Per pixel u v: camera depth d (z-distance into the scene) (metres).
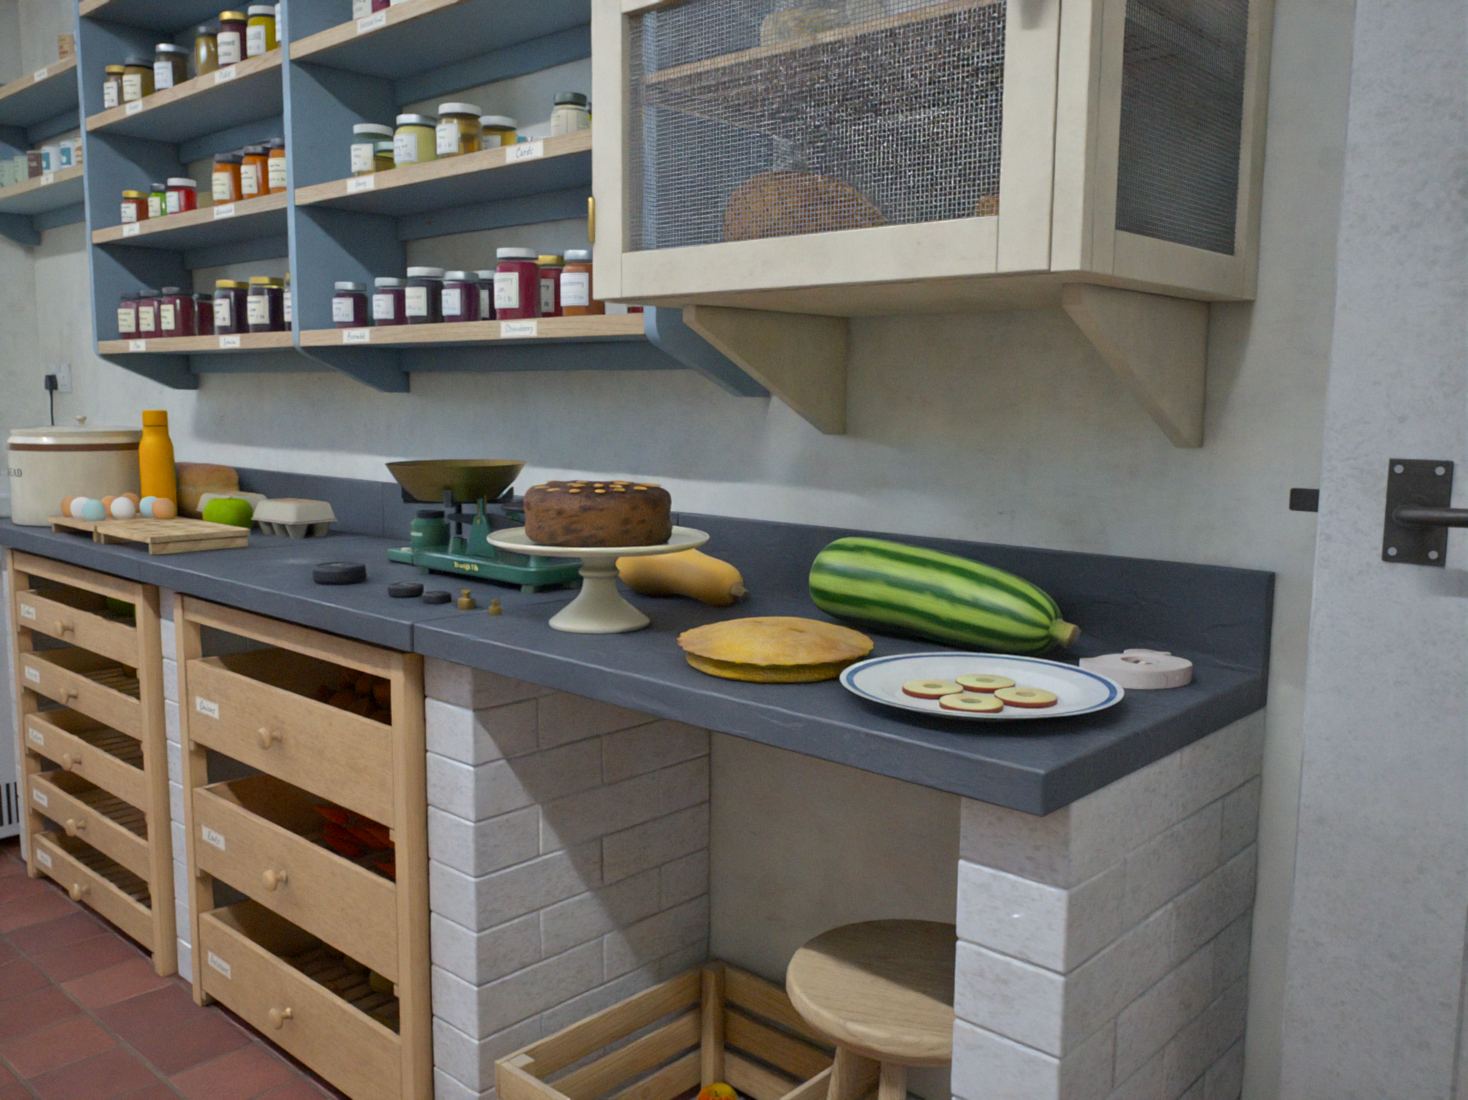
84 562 2.318
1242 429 1.349
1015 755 1.023
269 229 2.585
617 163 1.393
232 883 2.072
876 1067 1.684
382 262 2.354
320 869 1.861
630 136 1.392
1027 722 1.126
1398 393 1.068
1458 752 1.061
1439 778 1.073
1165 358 1.283
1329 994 1.152
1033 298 1.331
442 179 1.927
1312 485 1.305
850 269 1.188
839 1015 1.293
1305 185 1.283
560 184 1.987
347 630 1.687
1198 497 1.388
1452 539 1.049
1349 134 1.076
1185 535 1.402
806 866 1.835
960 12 1.145
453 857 1.656
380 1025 1.801
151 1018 2.160
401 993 1.730
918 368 1.625
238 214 2.358
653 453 1.978
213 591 1.955
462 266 2.277
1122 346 1.208
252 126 2.714
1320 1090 1.165
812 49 1.273
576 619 1.530
